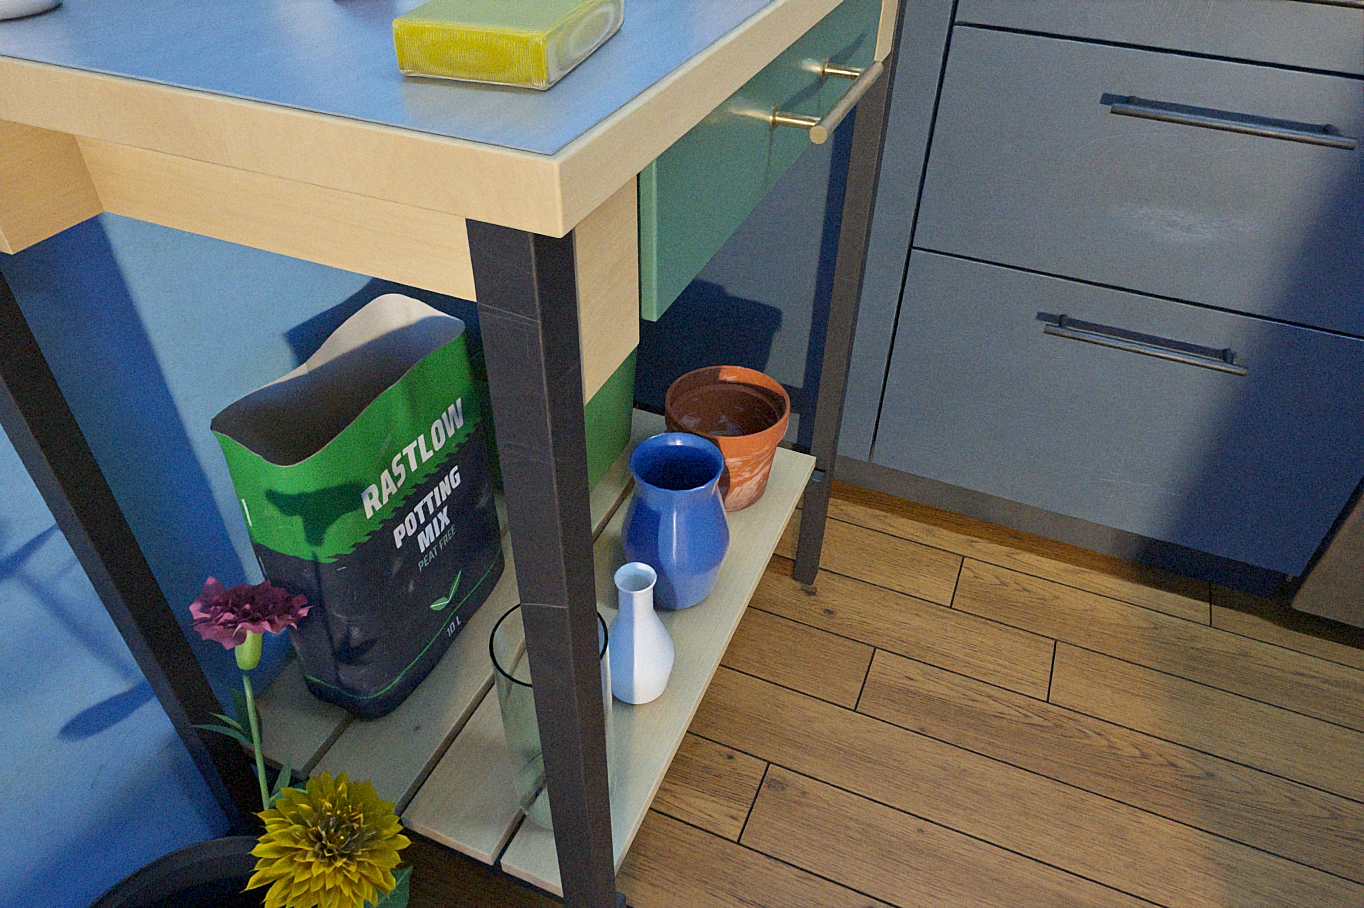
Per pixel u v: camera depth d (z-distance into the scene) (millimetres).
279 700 891
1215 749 1147
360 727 870
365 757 845
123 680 759
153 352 705
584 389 419
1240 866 1030
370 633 805
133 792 801
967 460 1336
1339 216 970
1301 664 1253
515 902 983
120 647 748
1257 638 1288
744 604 1002
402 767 838
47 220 540
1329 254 995
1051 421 1246
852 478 1516
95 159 546
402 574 819
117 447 697
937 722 1171
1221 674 1238
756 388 1130
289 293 822
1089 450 1249
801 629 1283
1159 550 1369
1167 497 1245
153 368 709
